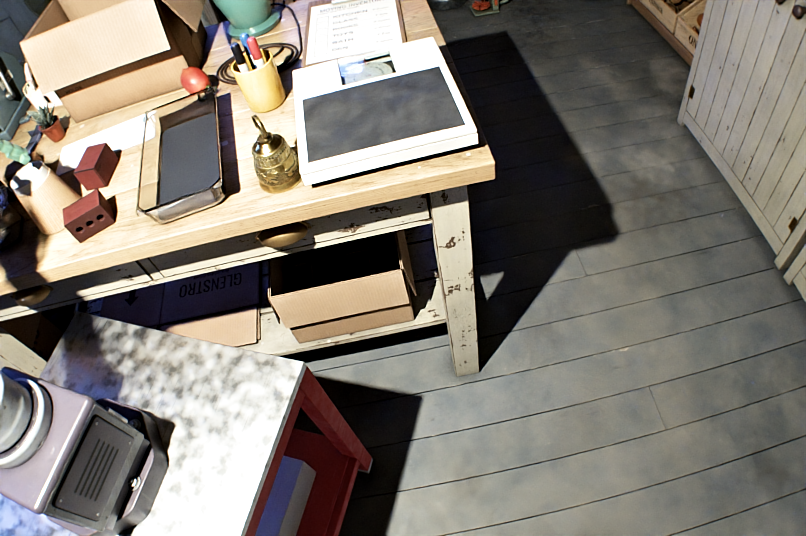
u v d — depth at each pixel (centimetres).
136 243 83.2
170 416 83.3
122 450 68.8
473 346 136.3
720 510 115.1
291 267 138.3
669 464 124.8
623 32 238.9
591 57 229.6
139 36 95.5
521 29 251.7
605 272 162.1
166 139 98.3
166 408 84.3
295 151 89.5
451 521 127.0
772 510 111.7
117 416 68.9
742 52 143.6
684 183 177.7
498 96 221.8
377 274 120.0
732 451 122.8
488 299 163.7
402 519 129.3
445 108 82.0
